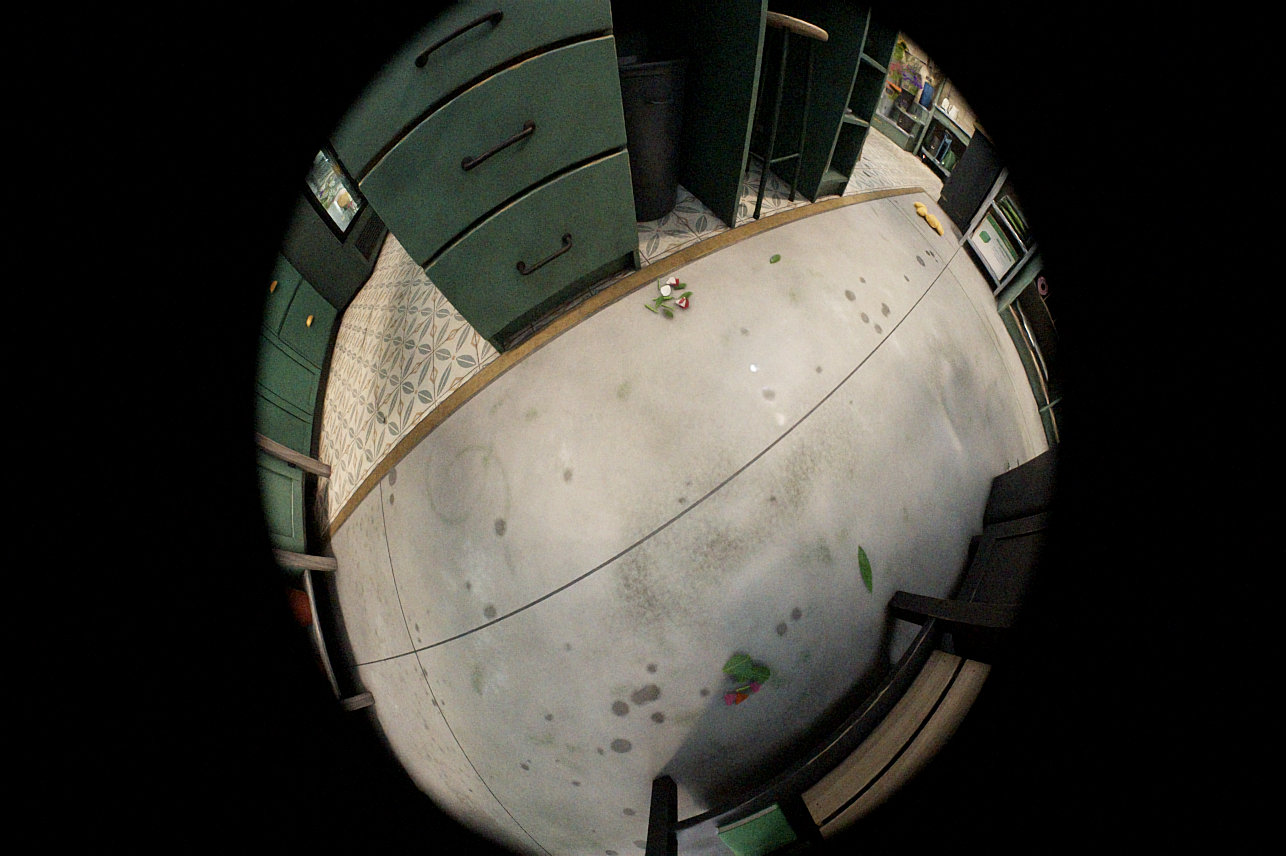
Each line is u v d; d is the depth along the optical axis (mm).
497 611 437
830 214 798
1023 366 525
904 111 1118
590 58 222
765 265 695
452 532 495
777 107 454
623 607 443
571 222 465
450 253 351
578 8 139
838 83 393
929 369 561
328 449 597
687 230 758
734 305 649
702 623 425
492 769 270
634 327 641
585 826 217
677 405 569
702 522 488
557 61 205
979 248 697
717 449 533
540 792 260
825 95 466
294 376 445
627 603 445
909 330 609
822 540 455
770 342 608
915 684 182
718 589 445
